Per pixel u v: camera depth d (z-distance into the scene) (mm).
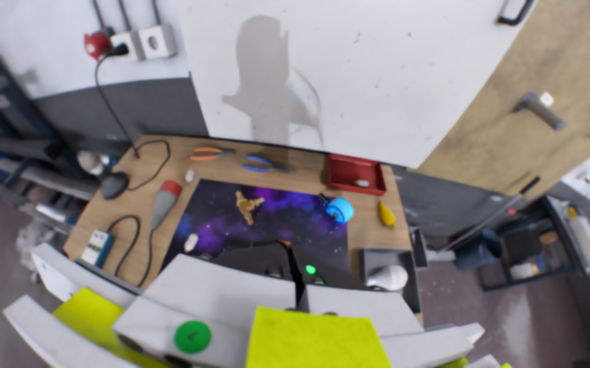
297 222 460
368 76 254
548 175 539
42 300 483
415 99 273
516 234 961
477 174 629
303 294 57
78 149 688
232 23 195
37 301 459
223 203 460
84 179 739
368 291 60
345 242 444
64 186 653
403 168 686
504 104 357
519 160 514
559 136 361
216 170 525
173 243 371
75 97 408
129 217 376
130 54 305
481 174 625
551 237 939
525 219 845
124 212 386
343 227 470
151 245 338
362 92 279
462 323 912
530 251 813
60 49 240
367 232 471
